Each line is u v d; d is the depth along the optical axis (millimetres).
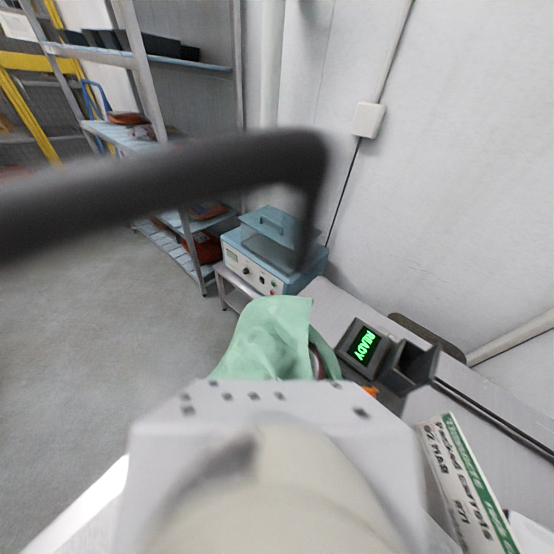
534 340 665
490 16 458
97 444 879
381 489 79
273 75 671
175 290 1520
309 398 114
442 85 553
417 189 705
